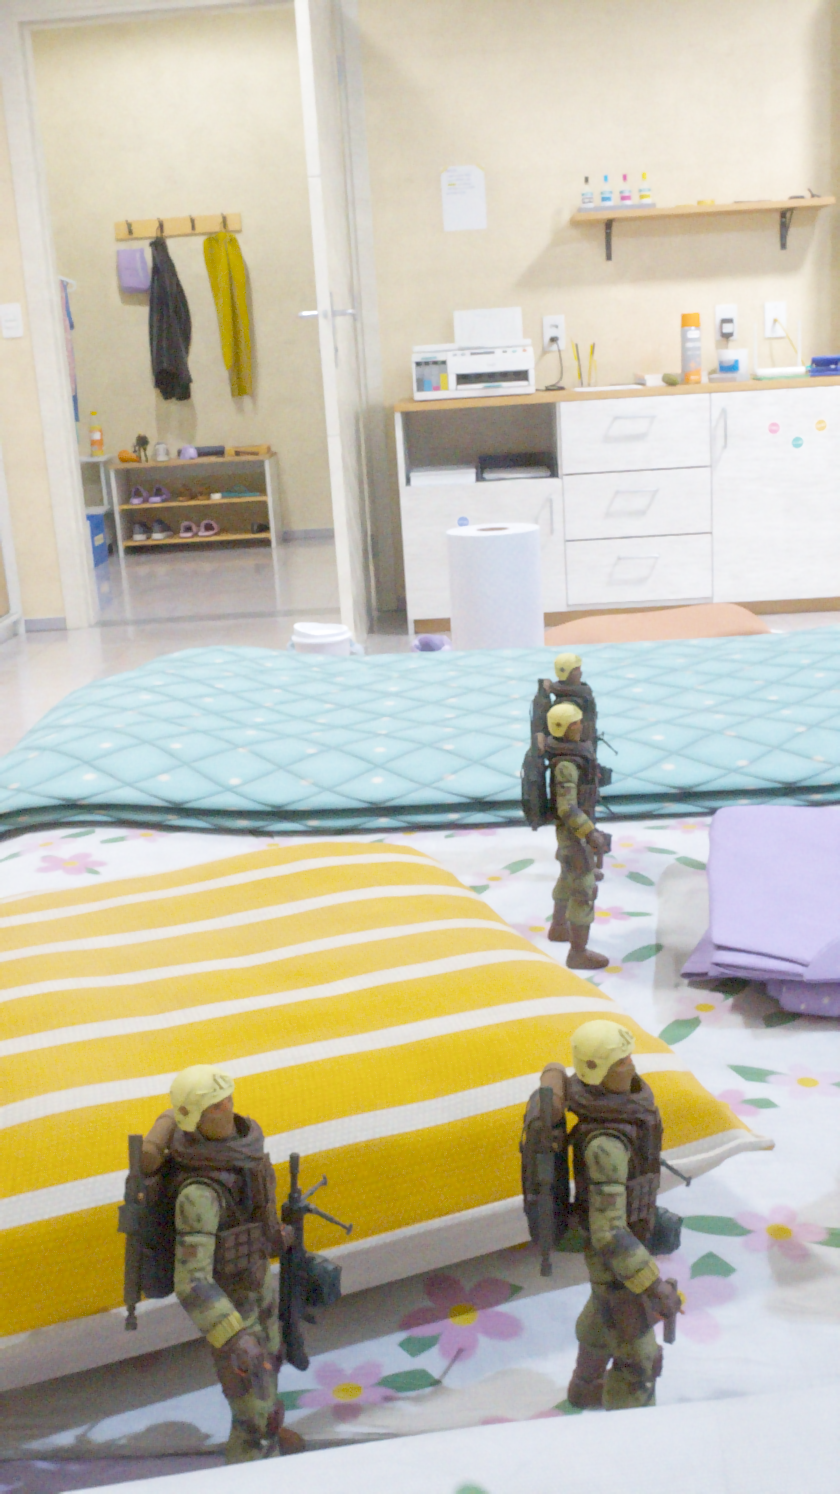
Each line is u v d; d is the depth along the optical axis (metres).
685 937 0.922
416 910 0.726
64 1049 0.577
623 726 1.281
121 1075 0.561
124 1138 0.532
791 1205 0.632
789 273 5.015
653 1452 0.350
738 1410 0.370
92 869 1.071
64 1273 0.504
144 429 7.562
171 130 7.168
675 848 1.080
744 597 4.811
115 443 7.587
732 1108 0.715
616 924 0.950
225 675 1.525
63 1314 0.503
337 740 1.291
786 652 1.500
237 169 7.205
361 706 1.412
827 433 4.660
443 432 5.186
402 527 4.795
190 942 0.689
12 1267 0.499
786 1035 0.786
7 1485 0.502
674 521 4.754
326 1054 0.580
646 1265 0.441
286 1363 0.554
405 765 1.220
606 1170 0.449
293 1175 0.498
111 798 1.166
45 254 5.114
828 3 4.782
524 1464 0.350
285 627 5.189
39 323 5.150
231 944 0.689
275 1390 0.496
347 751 1.259
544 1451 0.356
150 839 1.142
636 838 1.108
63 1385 0.549
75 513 5.348
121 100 7.139
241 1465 0.386
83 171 7.235
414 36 4.861
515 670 1.517
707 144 4.915
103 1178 0.519
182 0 4.857
